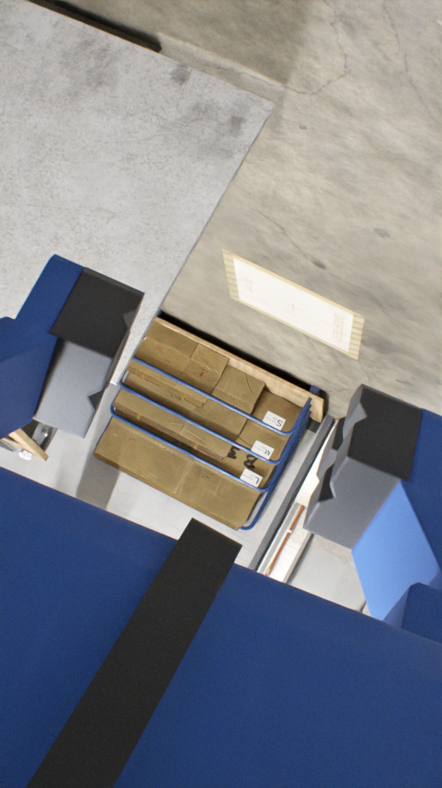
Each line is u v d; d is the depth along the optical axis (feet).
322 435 19.550
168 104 9.663
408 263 11.847
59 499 0.452
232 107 9.613
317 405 18.508
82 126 9.673
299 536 29.991
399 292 12.736
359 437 0.562
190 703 0.410
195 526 0.461
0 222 9.516
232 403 18.815
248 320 16.790
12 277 9.390
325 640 0.444
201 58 9.893
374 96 9.022
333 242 12.366
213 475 18.994
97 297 0.568
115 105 9.698
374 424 0.570
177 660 0.402
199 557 0.448
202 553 0.450
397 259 11.899
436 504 0.547
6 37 9.949
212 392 18.875
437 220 10.550
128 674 0.388
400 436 0.570
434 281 11.932
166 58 9.773
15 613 0.412
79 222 9.462
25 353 0.532
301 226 12.405
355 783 0.408
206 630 0.431
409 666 0.448
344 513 0.577
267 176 11.610
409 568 0.543
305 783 0.403
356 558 0.587
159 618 0.414
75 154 9.614
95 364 0.551
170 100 9.671
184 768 0.394
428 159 9.544
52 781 0.343
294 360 17.537
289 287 14.482
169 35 9.773
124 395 18.946
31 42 9.916
